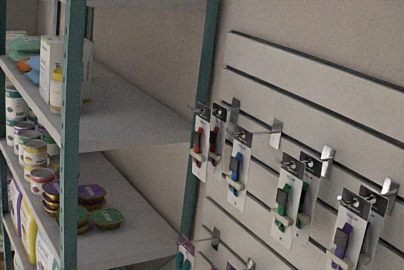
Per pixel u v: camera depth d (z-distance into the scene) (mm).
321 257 874
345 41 810
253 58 996
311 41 879
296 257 933
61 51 1193
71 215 1080
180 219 1357
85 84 1259
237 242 1099
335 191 835
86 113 1200
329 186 846
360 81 768
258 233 1030
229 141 1113
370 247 729
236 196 951
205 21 1086
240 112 1065
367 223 724
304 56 887
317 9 858
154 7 1012
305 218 834
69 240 1099
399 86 724
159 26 1368
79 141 1031
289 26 924
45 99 1248
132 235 1299
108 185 1556
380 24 745
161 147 1417
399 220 723
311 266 899
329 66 827
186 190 1229
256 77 1011
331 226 848
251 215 1046
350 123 805
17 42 1598
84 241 1240
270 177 982
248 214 1055
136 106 1301
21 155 1585
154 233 1323
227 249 1137
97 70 1627
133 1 983
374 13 752
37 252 1486
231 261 1125
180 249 1161
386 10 732
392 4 721
